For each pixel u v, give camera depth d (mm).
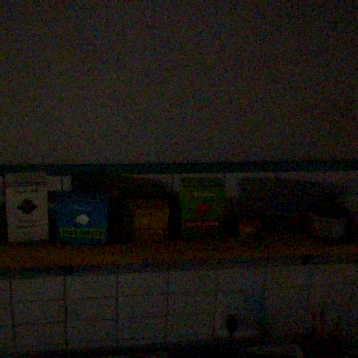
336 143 1620
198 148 1551
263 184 1615
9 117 1433
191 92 1494
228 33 1458
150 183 1553
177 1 1409
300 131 1588
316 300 1787
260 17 1459
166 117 1505
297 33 1490
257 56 1492
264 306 1760
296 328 1812
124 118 1486
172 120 1511
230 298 1686
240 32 1463
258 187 1616
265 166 1591
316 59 1524
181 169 1550
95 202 1364
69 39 1394
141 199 1477
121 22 1402
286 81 1530
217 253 1405
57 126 1463
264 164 1589
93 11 1382
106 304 1659
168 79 1472
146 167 1530
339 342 1854
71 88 1436
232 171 1579
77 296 1633
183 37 1442
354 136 1622
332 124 1597
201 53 1464
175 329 1731
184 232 1454
